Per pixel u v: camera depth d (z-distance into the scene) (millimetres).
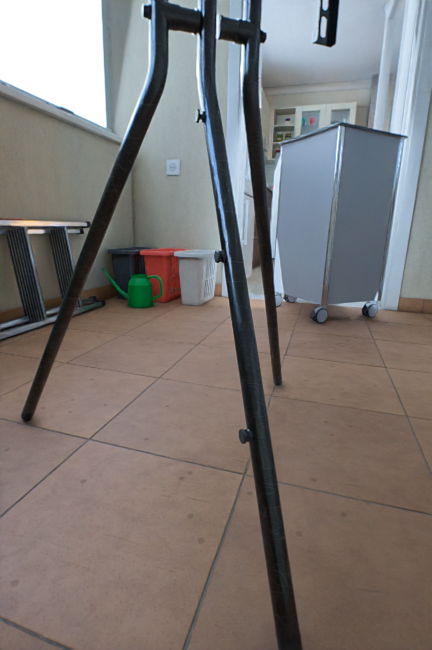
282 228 1891
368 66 4367
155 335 1439
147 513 540
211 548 483
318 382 1028
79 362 1134
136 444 714
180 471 637
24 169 1482
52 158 1625
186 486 600
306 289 1757
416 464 669
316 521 532
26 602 403
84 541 488
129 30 2064
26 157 1485
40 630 375
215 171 431
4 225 1341
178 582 434
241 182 2160
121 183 508
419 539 502
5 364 1102
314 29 523
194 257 1913
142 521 525
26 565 449
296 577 444
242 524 525
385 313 1934
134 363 1138
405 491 597
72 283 595
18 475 614
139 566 454
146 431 760
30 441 713
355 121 4988
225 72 1969
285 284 1913
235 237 415
